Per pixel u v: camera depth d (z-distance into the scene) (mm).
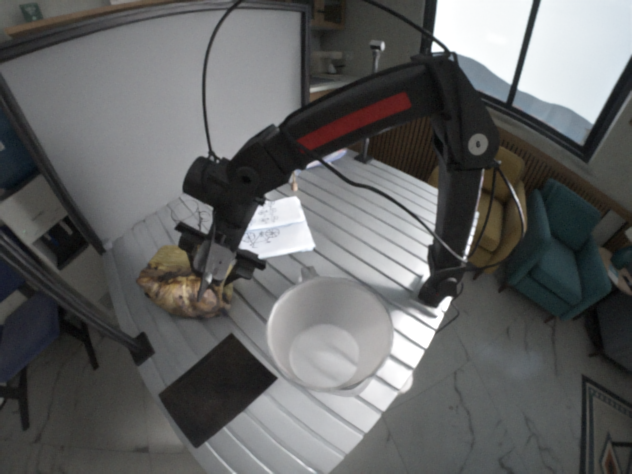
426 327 405
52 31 144
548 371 721
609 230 764
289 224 601
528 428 528
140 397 705
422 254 543
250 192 264
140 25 296
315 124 206
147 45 347
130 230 578
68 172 337
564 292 741
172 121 548
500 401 695
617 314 570
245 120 765
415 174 1972
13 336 381
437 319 415
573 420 451
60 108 251
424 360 961
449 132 171
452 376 870
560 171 963
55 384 553
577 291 689
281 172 246
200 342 372
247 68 638
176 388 288
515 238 895
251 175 246
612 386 467
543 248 796
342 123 202
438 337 1047
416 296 444
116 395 664
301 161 238
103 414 560
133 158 500
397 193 725
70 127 295
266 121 843
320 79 1487
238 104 702
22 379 453
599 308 749
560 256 882
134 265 486
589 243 770
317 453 237
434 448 603
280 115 880
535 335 924
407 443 649
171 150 597
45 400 462
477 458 506
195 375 315
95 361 742
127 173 504
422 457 580
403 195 716
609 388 469
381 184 755
